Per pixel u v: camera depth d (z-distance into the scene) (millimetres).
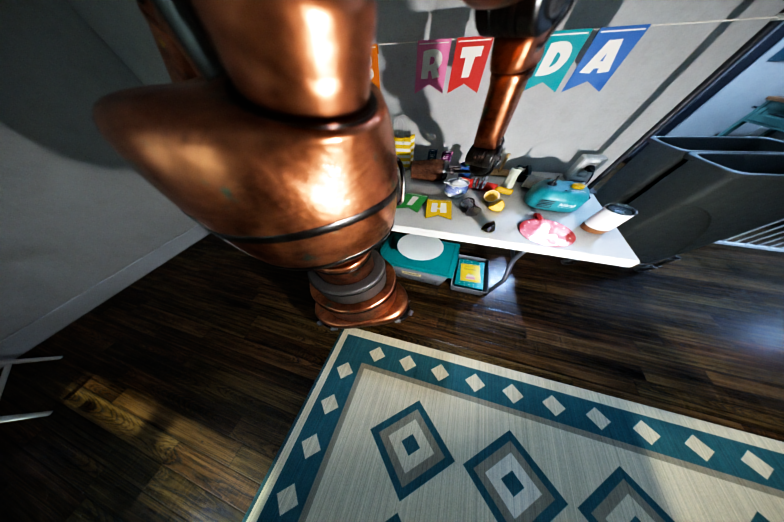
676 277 1300
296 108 173
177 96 175
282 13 117
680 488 685
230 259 1584
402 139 974
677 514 648
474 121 933
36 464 792
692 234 987
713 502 662
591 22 615
